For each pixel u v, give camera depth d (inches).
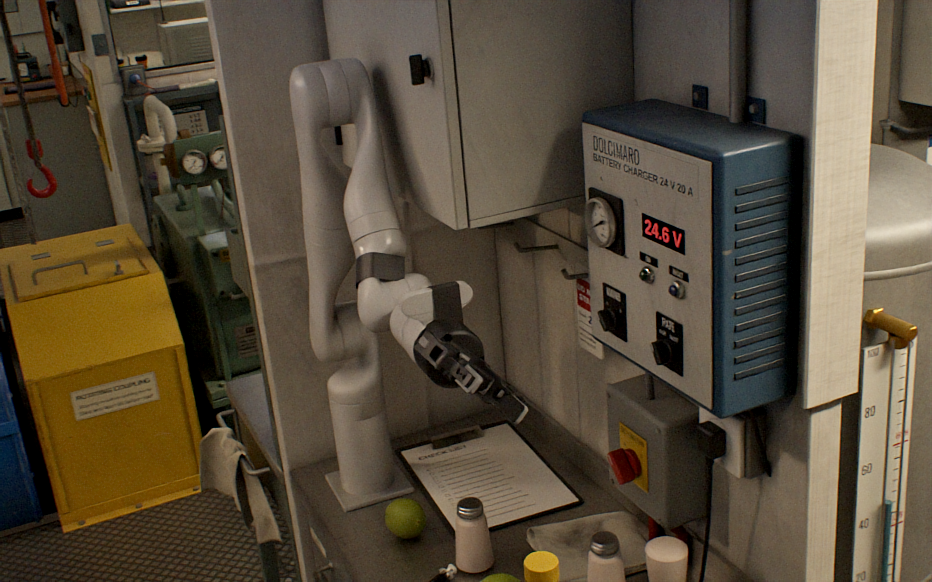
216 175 137.71
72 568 126.79
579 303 64.46
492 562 63.02
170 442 138.38
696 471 58.09
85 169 245.10
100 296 135.27
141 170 214.02
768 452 53.28
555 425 74.44
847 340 48.76
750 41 47.54
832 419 50.41
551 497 69.22
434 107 53.60
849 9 43.18
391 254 56.40
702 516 59.34
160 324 135.57
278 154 68.85
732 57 47.57
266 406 87.91
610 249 53.17
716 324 46.98
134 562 126.84
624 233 51.98
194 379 150.21
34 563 128.44
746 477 53.45
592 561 57.65
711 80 50.69
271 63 66.94
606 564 57.25
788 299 48.02
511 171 54.99
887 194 55.88
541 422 76.45
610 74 55.82
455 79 52.44
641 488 59.73
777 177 45.65
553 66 54.25
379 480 70.93
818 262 46.56
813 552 52.64
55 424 131.27
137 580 123.43
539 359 75.46
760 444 52.08
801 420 50.34
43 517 136.00
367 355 68.40
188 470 140.61
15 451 128.96
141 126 219.39
